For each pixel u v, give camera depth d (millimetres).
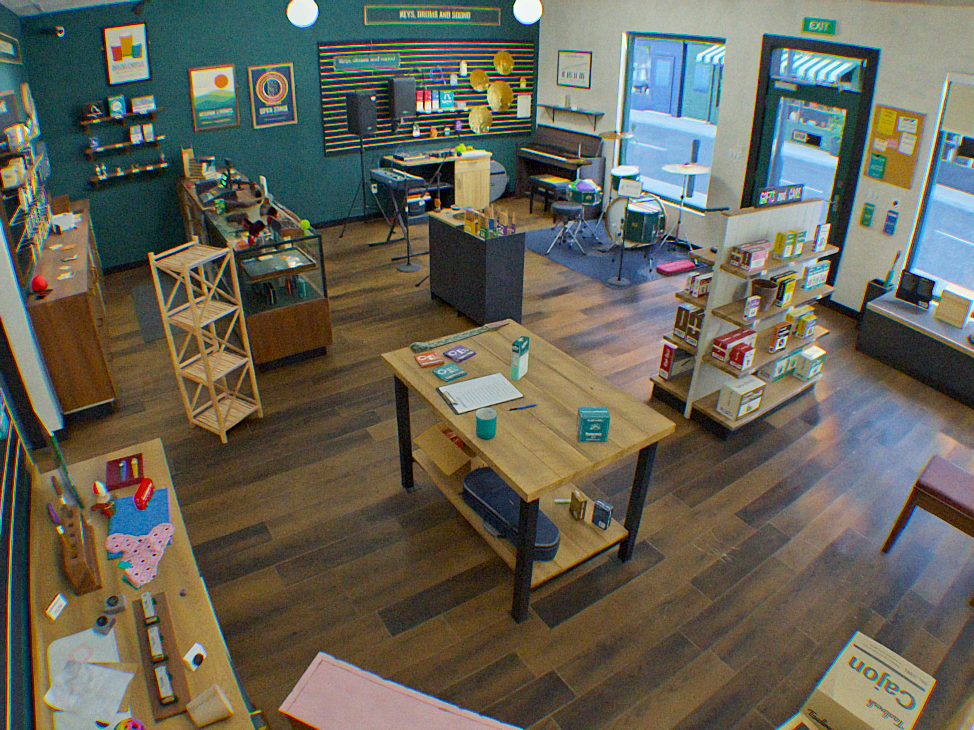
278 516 2995
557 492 2872
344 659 2277
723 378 3810
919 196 4276
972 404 3787
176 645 1358
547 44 7653
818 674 2118
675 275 5992
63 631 1358
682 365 3925
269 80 6175
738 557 2732
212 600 2499
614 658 2281
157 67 5466
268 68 6107
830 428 3646
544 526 2512
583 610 2502
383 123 7134
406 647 2339
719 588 2572
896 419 3714
